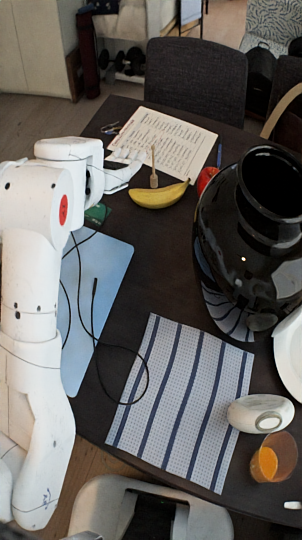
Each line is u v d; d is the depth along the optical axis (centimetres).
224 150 92.3
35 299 34.0
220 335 65.3
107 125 98.9
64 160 39.2
